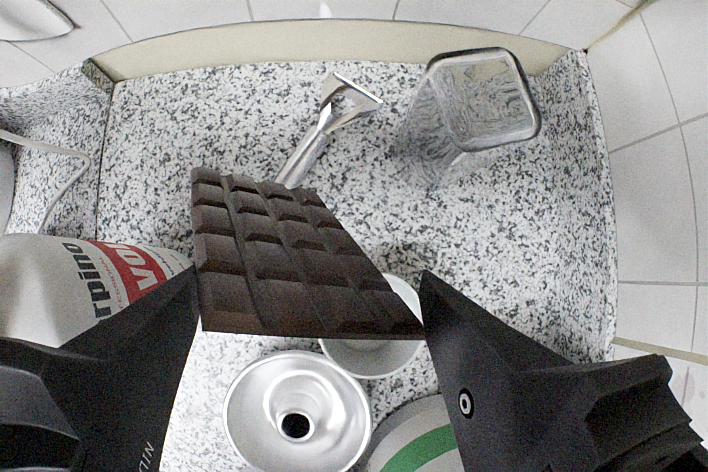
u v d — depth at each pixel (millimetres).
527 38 302
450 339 104
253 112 346
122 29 231
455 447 233
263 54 340
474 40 318
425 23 294
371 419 295
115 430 64
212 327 93
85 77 272
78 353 65
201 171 181
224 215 145
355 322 113
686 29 155
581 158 313
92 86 297
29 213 318
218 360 330
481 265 354
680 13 157
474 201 357
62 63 238
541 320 356
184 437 322
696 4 150
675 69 167
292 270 127
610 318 279
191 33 283
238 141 343
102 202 329
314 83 352
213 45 311
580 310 320
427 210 353
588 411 52
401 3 253
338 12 265
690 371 167
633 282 258
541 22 257
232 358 331
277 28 296
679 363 181
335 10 262
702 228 167
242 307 99
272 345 335
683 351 179
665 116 196
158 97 339
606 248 283
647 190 237
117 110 335
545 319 357
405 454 255
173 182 336
